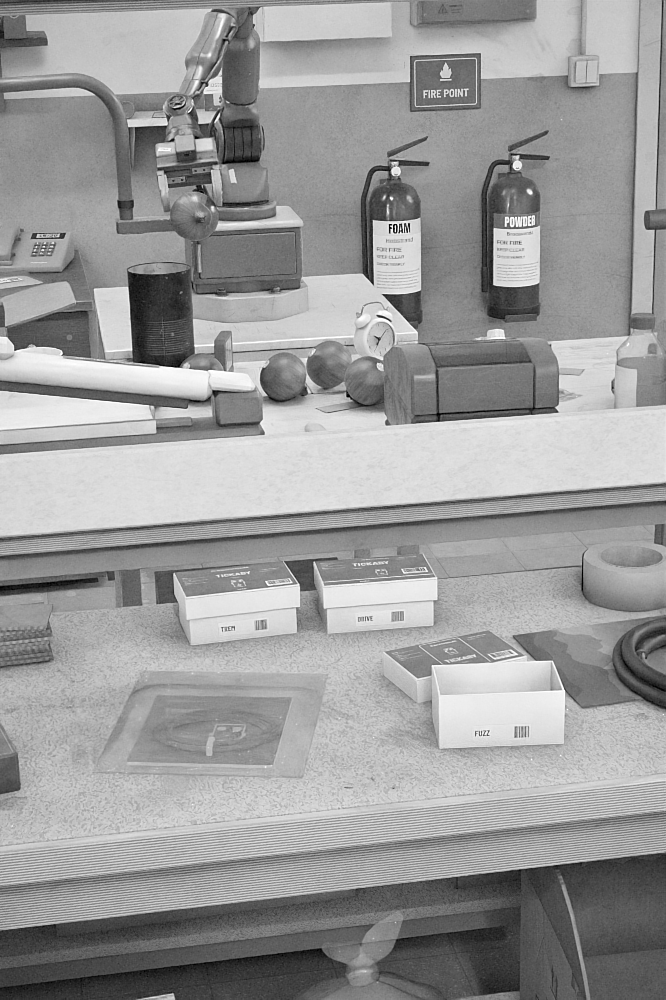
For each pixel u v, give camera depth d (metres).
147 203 4.870
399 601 2.095
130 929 2.500
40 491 2.186
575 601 2.179
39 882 1.726
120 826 1.671
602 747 1.802
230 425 2.436
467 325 5.143
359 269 5.034
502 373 2.361
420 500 2.281
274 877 1.771
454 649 1.976
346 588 2.081
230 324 3.234
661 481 2.334
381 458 2.253
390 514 2.311
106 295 3.506
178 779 1.758
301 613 2.164
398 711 1.894
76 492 2.195
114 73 4.749
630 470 2.321
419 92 4.908
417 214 4.866
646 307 5.211
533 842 1.813
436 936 2.938
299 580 3.607
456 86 4.921
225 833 1.665
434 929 2.558
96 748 1.828
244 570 2.131
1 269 4.571
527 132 5.001
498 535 2.386
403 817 1.694
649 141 5.059
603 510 2.403
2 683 1.988
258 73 3.164
